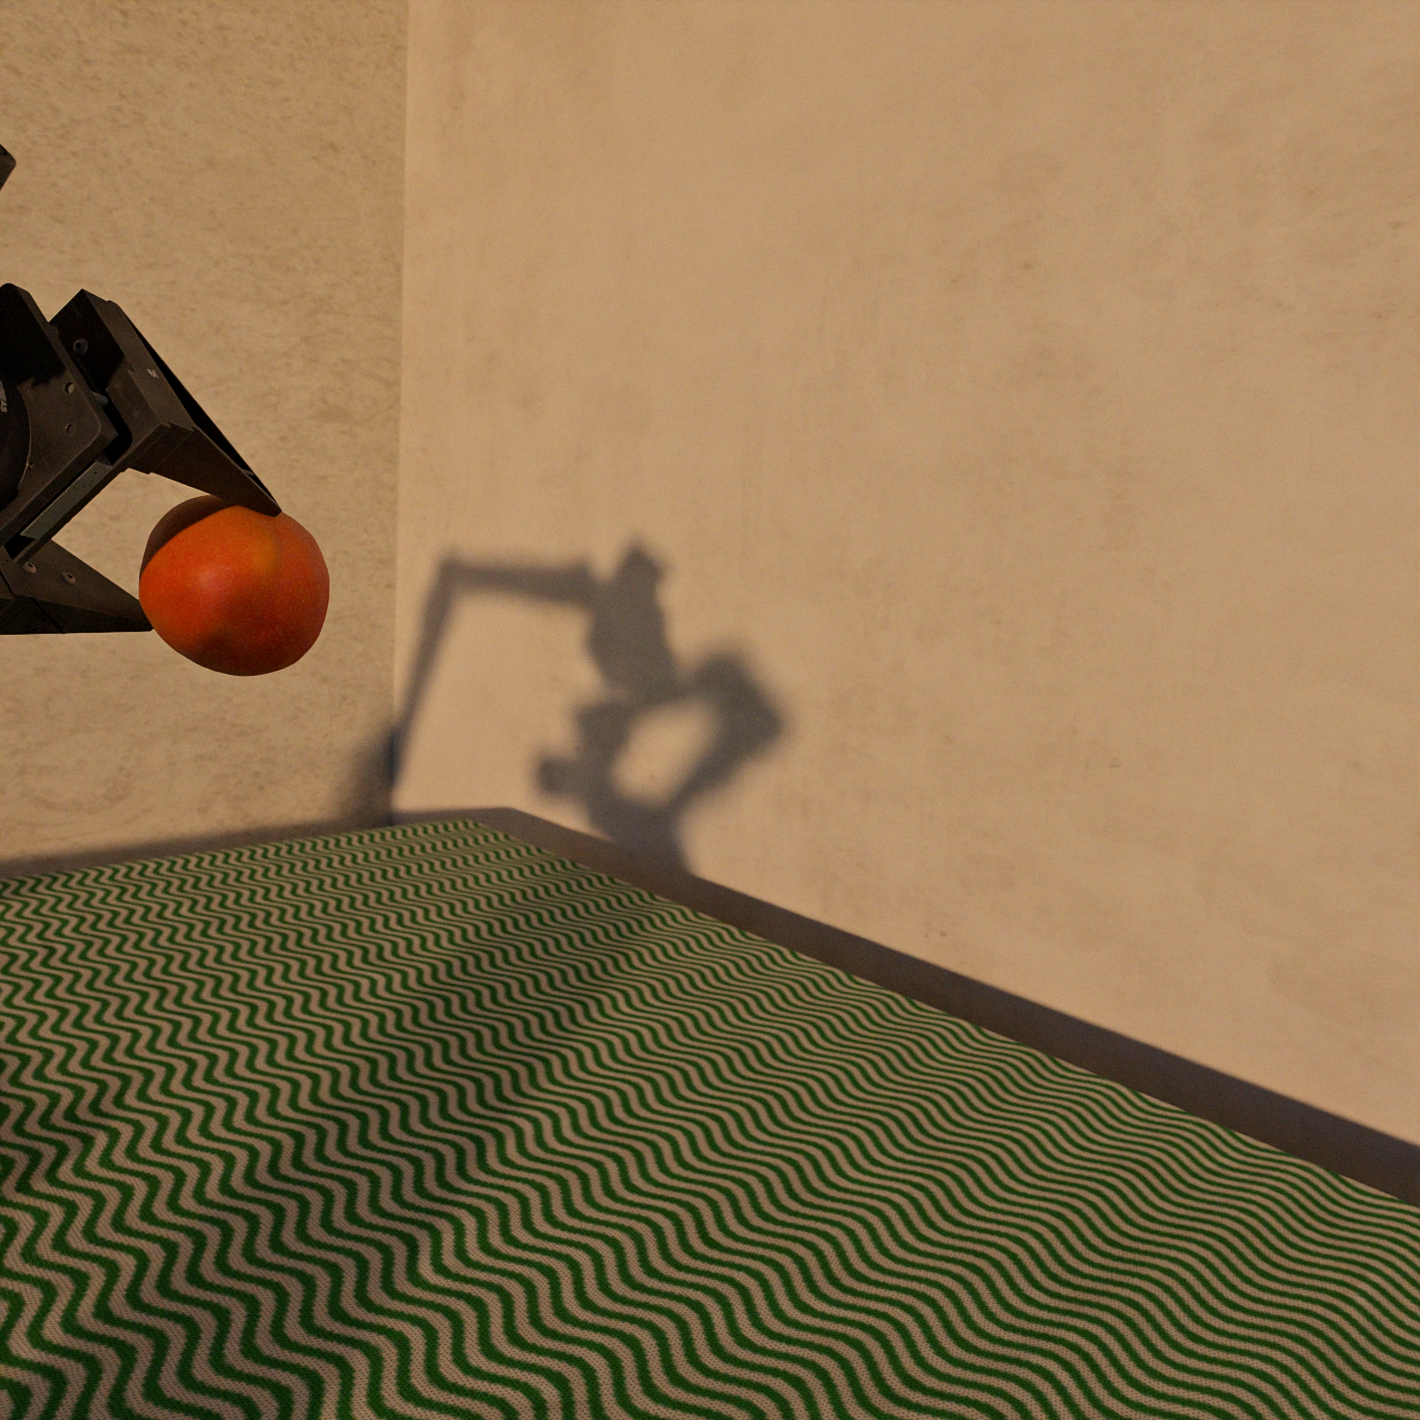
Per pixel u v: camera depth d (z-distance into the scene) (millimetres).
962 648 1076
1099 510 974
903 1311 575
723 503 1284
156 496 1545
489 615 1619
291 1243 598
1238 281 885
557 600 1507
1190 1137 765
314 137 1613
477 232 1586
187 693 1609
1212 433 905
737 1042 861
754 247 1230
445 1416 491
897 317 1107
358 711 1783
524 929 1066
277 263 1605
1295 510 865
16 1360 509
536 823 1568
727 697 1297
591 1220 632
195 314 1544
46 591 485
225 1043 810
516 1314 555
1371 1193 713
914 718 1118
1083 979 1008
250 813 1694
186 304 1535
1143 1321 580
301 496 1674
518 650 1575
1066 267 983
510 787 1606
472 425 1621
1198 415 912
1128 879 974
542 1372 519
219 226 1548
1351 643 844
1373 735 837
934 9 1060
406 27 1677
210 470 474
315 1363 517
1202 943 933
